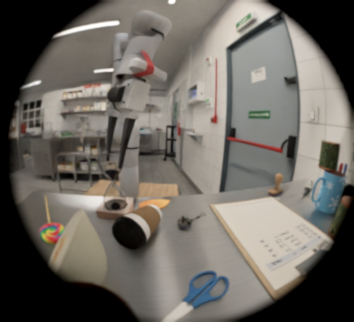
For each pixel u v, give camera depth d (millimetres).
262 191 510
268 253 211
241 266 197
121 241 229
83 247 112
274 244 232
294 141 813
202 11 1535
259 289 139
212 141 2061
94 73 4204
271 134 1082
